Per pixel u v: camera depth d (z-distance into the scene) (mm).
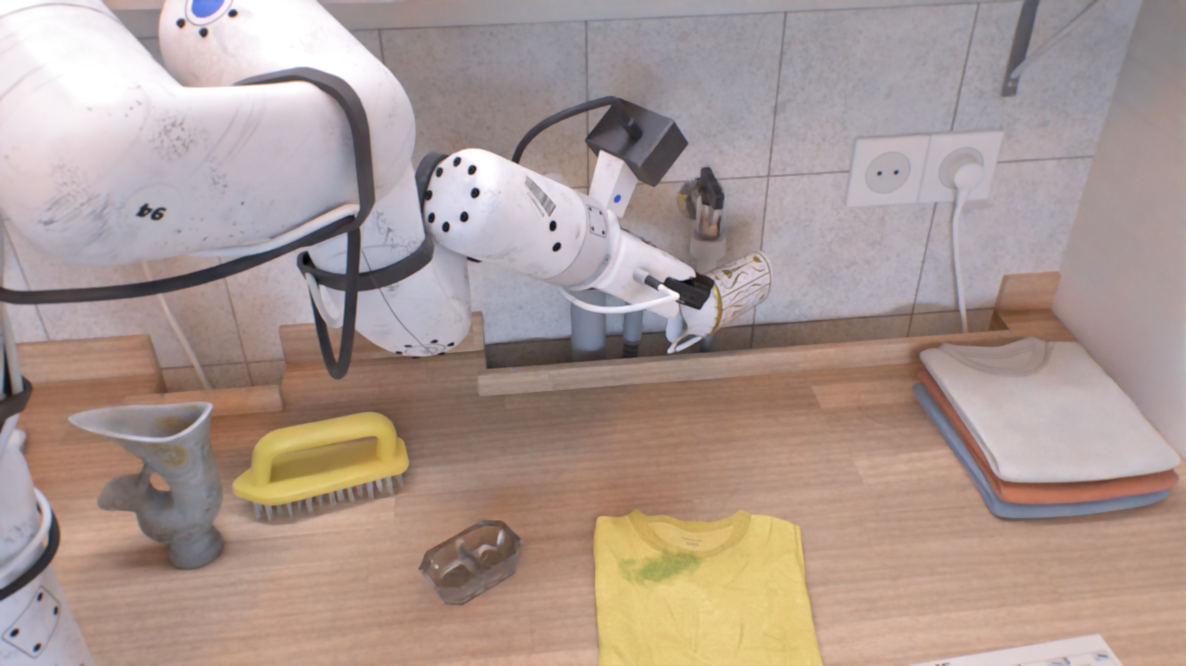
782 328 1227
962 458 1011
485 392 1105
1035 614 862
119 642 844
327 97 448
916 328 1252
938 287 1219
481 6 967
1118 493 935
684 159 1081
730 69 1029
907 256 1188
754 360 1124
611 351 1216
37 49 386
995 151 1113
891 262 1190
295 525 951
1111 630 849
